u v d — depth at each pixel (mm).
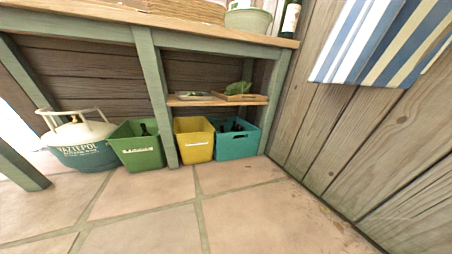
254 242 473
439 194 339
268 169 871
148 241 461
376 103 420
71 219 519
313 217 571
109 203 590
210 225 521
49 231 477
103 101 857
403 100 369
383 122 412
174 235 482
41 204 572
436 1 292
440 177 334
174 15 510
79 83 773
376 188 451
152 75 525
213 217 552
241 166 889
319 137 611
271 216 567
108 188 668
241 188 712
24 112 746
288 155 822
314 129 628
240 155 963
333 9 487
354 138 488
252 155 1006
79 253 422
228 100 708
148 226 507
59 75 731
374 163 446
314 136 633
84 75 761
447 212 332
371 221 478
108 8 386
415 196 375
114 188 670
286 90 749
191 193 662
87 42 694
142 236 475
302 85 652
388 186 423
